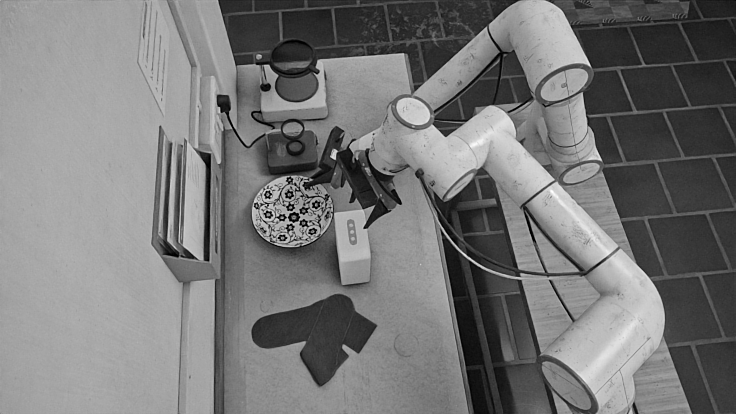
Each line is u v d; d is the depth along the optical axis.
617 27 3.000
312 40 2.926
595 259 0.987
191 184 1.073
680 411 1.404
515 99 2.776
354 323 1.432
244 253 1.517
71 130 0.695
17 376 0.533
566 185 1.575
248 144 1.674
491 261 0.987
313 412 1.337
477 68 1.329
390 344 1.413
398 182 1.623
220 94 1.428
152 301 0.938
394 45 2.919
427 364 1.392
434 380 1.375
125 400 0.787
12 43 0.578
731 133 2.704
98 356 0.713
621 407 0.939
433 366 1.390
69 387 0.631
